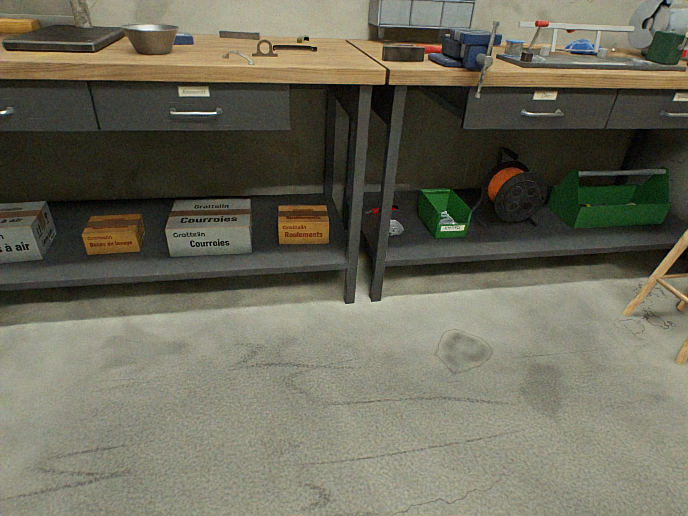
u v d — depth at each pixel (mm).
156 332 1589
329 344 1582
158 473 1148
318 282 1897
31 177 1949
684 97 1565
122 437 1230
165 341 1553
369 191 2294
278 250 1726
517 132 2271
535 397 1425
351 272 1700
